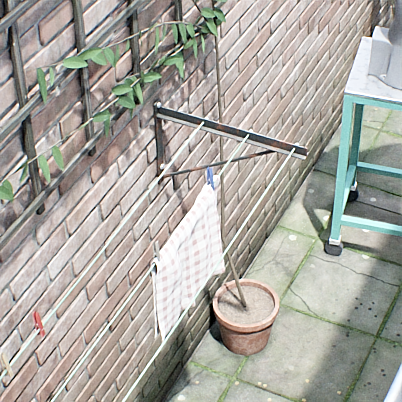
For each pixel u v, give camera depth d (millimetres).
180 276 2457
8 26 1952
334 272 4040
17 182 2220
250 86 3432
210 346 3761
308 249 4138
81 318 2743
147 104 2730
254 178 3772
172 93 2870
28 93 2163
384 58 3569
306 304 3914
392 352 3731
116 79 2520
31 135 2184
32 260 2394
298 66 3864
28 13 2051
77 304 2687
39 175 2269
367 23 4663
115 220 2756
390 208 4316
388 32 3541
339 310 3889
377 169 4189
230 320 3618
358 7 4452
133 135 2704
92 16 2300
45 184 2336
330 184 4432
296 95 3963
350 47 4501
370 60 3598
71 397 2836
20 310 2406
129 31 2496
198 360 3712
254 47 3355
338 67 4418
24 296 2409
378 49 3565
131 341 3138
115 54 2465
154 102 2766
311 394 3591
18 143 2175
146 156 2836
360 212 4299
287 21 3594
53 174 2357
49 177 2241
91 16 2296
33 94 2170
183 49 2835
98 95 2448
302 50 3858
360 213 4295
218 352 3740
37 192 2284
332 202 4346
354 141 4125
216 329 3823
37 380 2603
